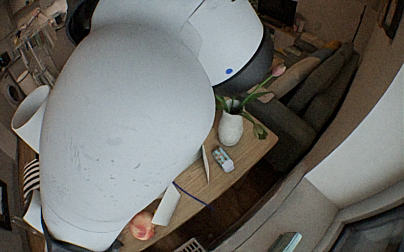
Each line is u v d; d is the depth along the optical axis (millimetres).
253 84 158
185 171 599
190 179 580
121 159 59
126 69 52
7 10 872
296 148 904
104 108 50
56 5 1834
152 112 56
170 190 426
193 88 70
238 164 613
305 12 1942
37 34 996
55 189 67
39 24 1786
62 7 1967
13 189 941
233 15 106
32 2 1289
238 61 132
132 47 55
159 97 57
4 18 897
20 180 1124
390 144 182
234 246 336
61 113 52
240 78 144
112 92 50
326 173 361
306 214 370
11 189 872
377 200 210
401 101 141
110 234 106
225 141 627
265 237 345
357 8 1246
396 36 174
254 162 616
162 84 58
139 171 65
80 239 87
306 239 325
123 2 71
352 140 261
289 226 356
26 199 172
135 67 54
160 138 61
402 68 120
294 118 914
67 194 65
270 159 1176
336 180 338
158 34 69
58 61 2264
